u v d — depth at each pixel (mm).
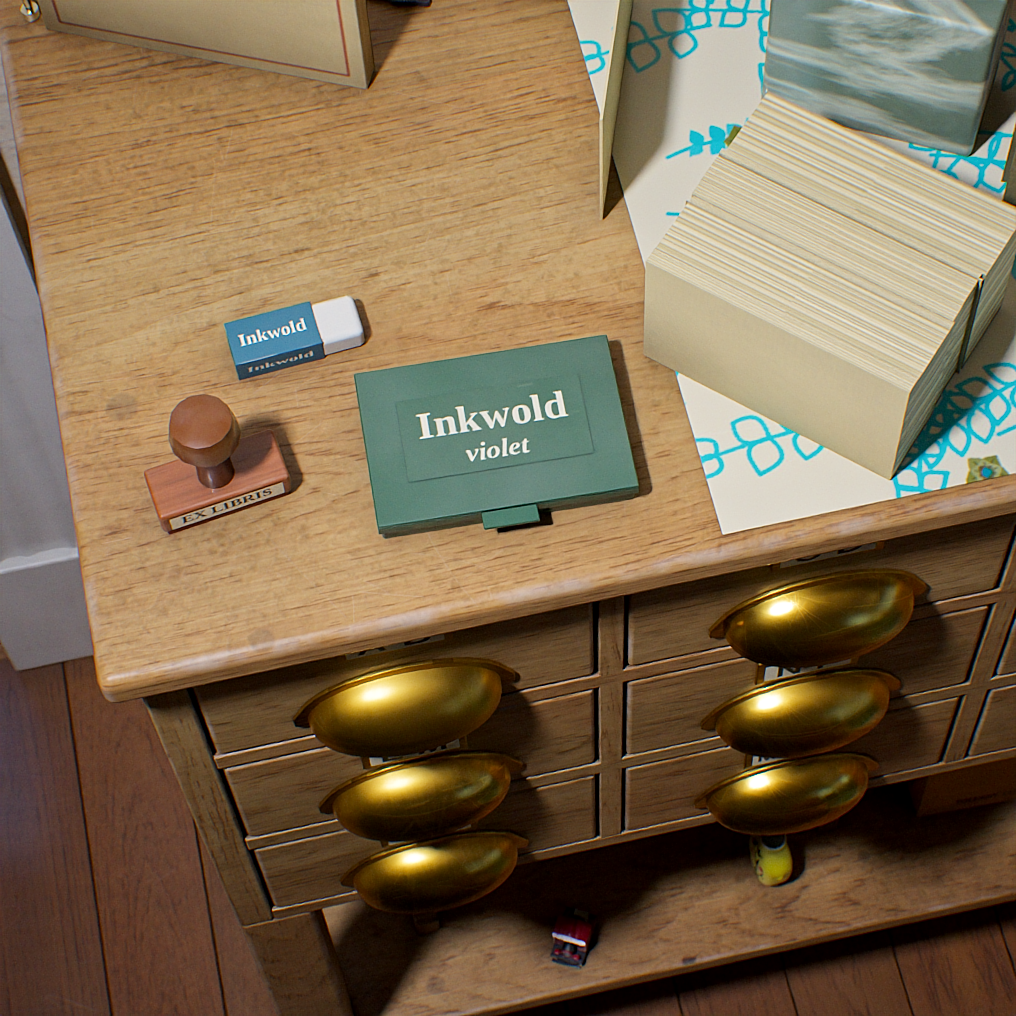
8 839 1891
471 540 1035
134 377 1078
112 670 1011
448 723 1101
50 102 1150
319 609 1022
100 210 1120
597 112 1139
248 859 1258
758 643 1115
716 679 1185
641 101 1139
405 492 1028
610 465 1031
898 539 1089
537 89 1146
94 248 1110
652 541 1032
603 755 1240
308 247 1108
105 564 1034
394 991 1622
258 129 1139
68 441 1064
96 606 1026
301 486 1050
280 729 1123
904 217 1016
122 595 1027
